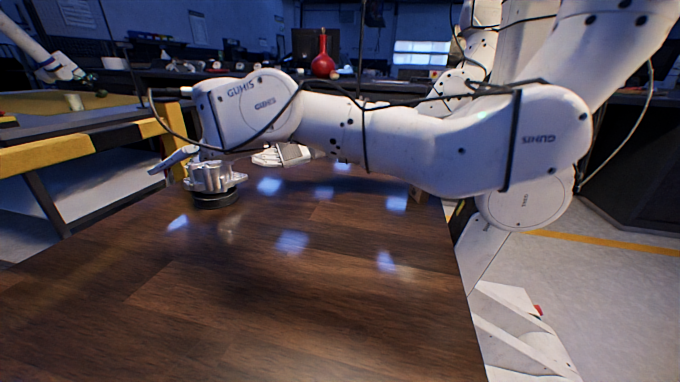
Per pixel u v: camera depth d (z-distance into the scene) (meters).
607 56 0.217
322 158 1.058
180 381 0.314
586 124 0.222
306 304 0.419
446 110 0.611
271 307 0.412
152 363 0.331
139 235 0.566
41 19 4.047
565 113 0.221
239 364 0.334
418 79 2.211
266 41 10.425
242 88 0.289
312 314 0.403
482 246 0.601
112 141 0.685
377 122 0.280
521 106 0.227
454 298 0.440
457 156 0.255
